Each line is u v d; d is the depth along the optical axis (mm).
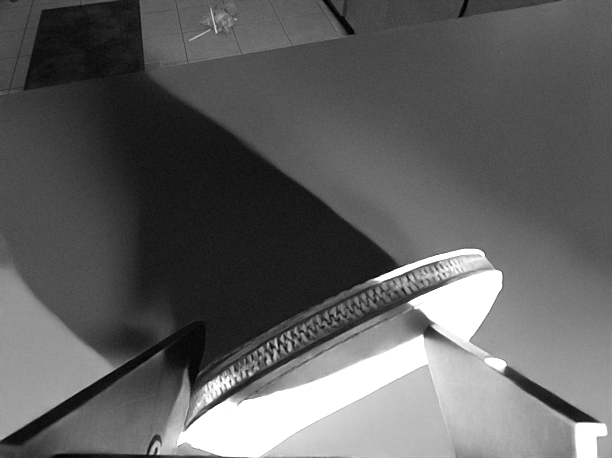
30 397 179
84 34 1894
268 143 282
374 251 228
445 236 235
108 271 218
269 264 222
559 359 191
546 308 207
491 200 252
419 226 239
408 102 312
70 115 299
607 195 256
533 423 62
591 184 261
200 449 167
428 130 292
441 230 237
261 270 220
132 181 259
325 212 245
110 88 320
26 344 193
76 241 230
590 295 212
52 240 230
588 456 51
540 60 351
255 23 1986
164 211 244
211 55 1805
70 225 237
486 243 232
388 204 249
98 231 234
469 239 234
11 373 185
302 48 359
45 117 297
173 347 97
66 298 208
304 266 221
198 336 118
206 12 2050
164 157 273
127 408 73
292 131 290
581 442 52
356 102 312
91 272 218
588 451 51
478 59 351
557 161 274
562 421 54
